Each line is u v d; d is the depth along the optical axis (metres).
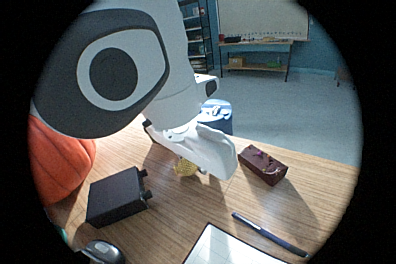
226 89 3.041
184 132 0.240
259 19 3.092
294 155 0.313
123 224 0.252
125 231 0.241
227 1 3.182
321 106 2.043
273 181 0.250
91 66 0.074
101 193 0.263
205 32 3.904
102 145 0.466
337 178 0.247
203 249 0.195
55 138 0.246
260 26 3.177
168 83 0.156
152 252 0.210
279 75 3.272
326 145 1.457
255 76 3.415
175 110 0.178
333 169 0.264
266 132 1.792
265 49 2.785
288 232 0.201
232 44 3.043
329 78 2.829
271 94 2.567
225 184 0.288
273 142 1.639
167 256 0.203
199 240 0.206
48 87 0.064
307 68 3.122
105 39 0.075
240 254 0.182
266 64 3.308
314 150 1.440
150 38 0.100
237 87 3.037
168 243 0.219
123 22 0.081
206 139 0.206
